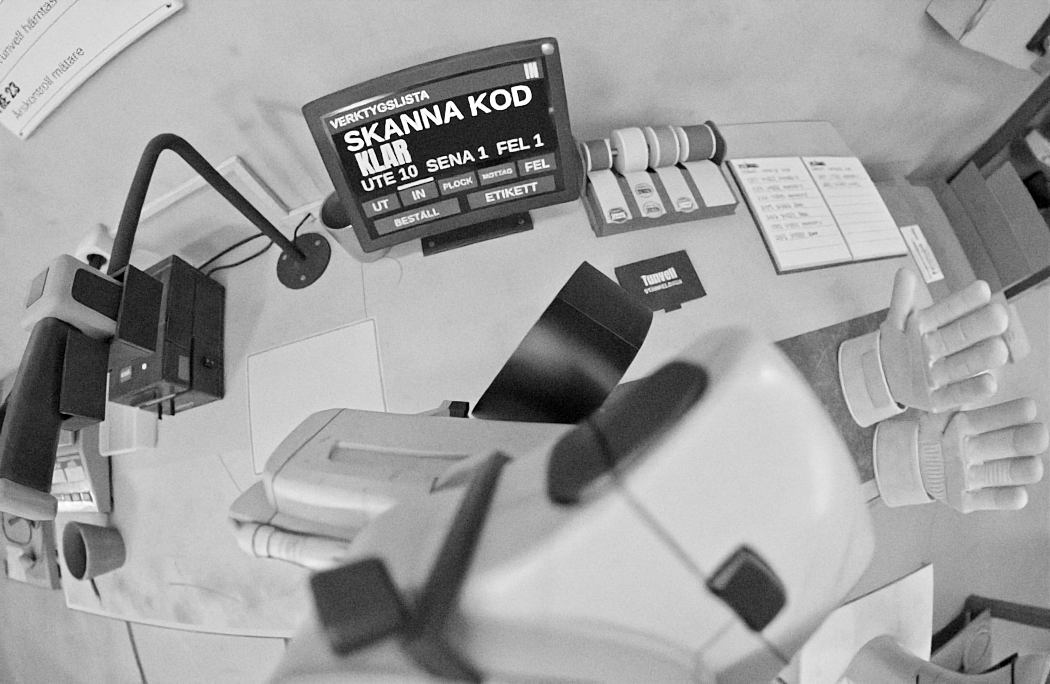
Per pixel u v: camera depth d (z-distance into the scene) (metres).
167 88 0.310
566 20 0.390
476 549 0.055
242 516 0.118
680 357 0.071
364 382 0.526
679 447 0.052
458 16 0.362
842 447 0.059
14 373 0.633
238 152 0.445
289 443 0.146
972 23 0.239
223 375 0.550
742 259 0.530
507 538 0.055
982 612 0.824
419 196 0.435
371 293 0.562
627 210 0.519
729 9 0.379
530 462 0.075
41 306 0.150
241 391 0.540
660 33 0.419
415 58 0.404
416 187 0.427
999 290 0.572
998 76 0.392
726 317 0.509
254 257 0.602
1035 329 1.233
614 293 0.220
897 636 0.468
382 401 0.517
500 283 0.548
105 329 0.198
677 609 0.052
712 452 0.052
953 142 0.648
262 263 0.600
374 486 0.124
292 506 0.122
